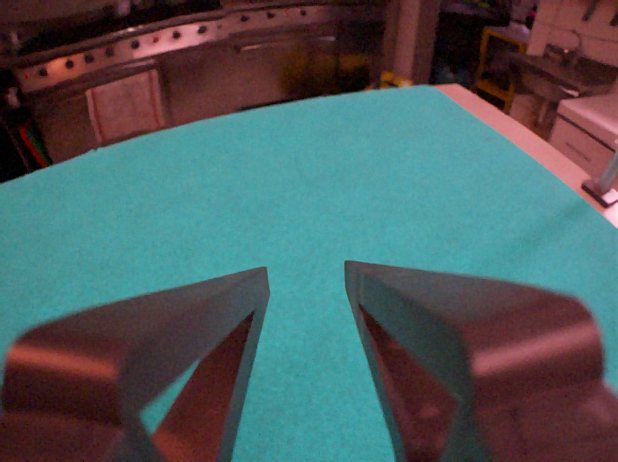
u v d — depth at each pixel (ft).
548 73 3.944
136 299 0.202
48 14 5.838
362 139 1.778
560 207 1.438
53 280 1.092
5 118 4.964
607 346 0.914
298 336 0.991
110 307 0.179
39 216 1.342
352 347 0.967
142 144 1.705
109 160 1.621
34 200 1.413
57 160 5.815
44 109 4.927
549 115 4.794
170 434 0.207
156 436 0.205
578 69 4.322
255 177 1.528
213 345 0.210
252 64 7.004
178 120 6.662
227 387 0.242
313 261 1.193
